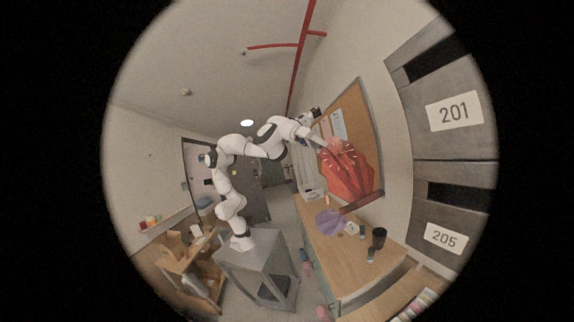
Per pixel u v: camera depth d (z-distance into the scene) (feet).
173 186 2.765
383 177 1.336
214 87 2.697
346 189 0.853
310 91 3.423
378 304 0.386
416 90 0.242
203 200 7.980
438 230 0.176
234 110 4.751
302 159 8.587
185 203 3.188
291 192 14.013
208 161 1.589
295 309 1.398
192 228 2.525
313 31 1.492
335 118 2.319
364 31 0.841
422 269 0.453
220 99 3.475
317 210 2.863
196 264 2.150
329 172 0.970
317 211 2.808
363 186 0.828
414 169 0.325
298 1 0.866
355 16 0.783
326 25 1.412
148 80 0.895
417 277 0.425
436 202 0.216
